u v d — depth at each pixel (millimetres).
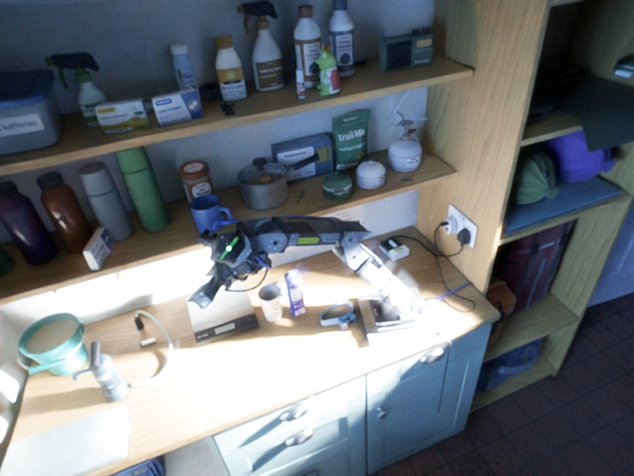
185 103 987
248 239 890
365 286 1531
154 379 1262
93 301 1426
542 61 1527
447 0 1234
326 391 1293
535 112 1187
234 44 1163
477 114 1252
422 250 1672
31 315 1366
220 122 1000
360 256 1111
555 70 1478
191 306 1465
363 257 1127
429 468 1849
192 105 997
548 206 1439
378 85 1133
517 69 1066
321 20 1216
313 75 1125
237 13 1124
